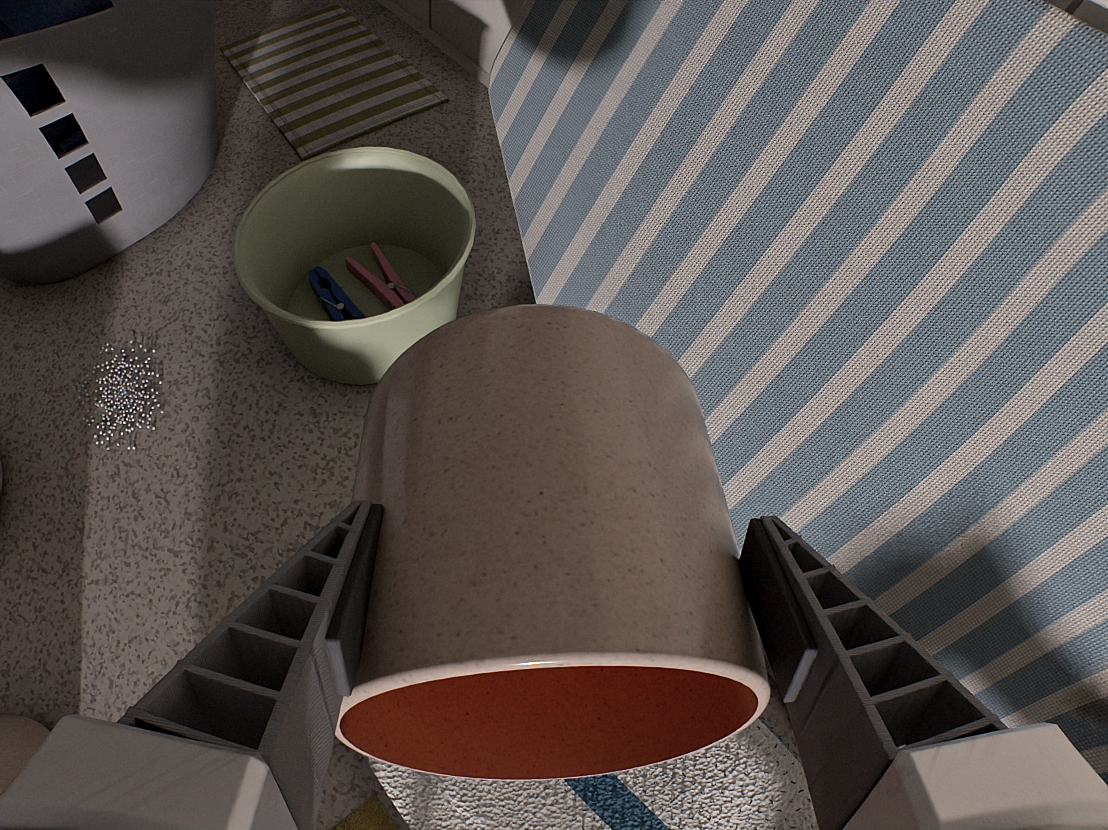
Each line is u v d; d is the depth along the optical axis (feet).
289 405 1.178
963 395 0.714
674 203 0.940
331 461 1.136
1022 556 0.687
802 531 0.912
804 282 0.833
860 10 0.673
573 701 0.500
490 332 0.412
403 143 1.538
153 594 0.982
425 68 1.705
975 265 0.669
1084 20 0.558
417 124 1.578
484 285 1.348
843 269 0.791
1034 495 0.666
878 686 0.277
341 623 0.273
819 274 0.816
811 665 0.280
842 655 0.256
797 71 0.758
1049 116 0.561
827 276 0.809
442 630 0.286
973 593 0.742
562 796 0.858
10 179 0.939
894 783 0.187
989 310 0.669
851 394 0.822
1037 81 0.559
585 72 0.985
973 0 0.579
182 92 1.116
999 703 0.727
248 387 1.186
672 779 0.876
